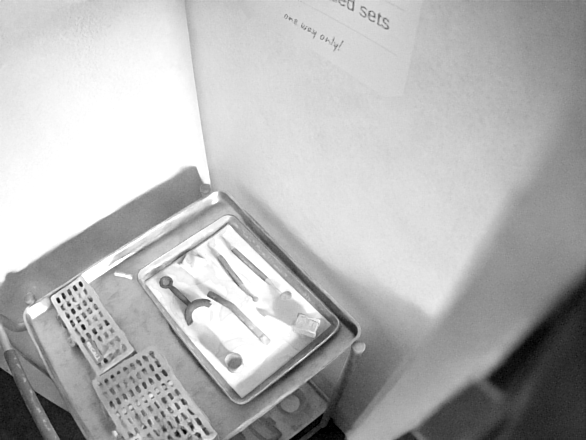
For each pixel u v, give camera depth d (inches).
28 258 35.08
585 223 2.30
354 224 28.35
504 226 2.89
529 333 4.58
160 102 35.40
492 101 15.65
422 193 21.73
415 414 5.70
